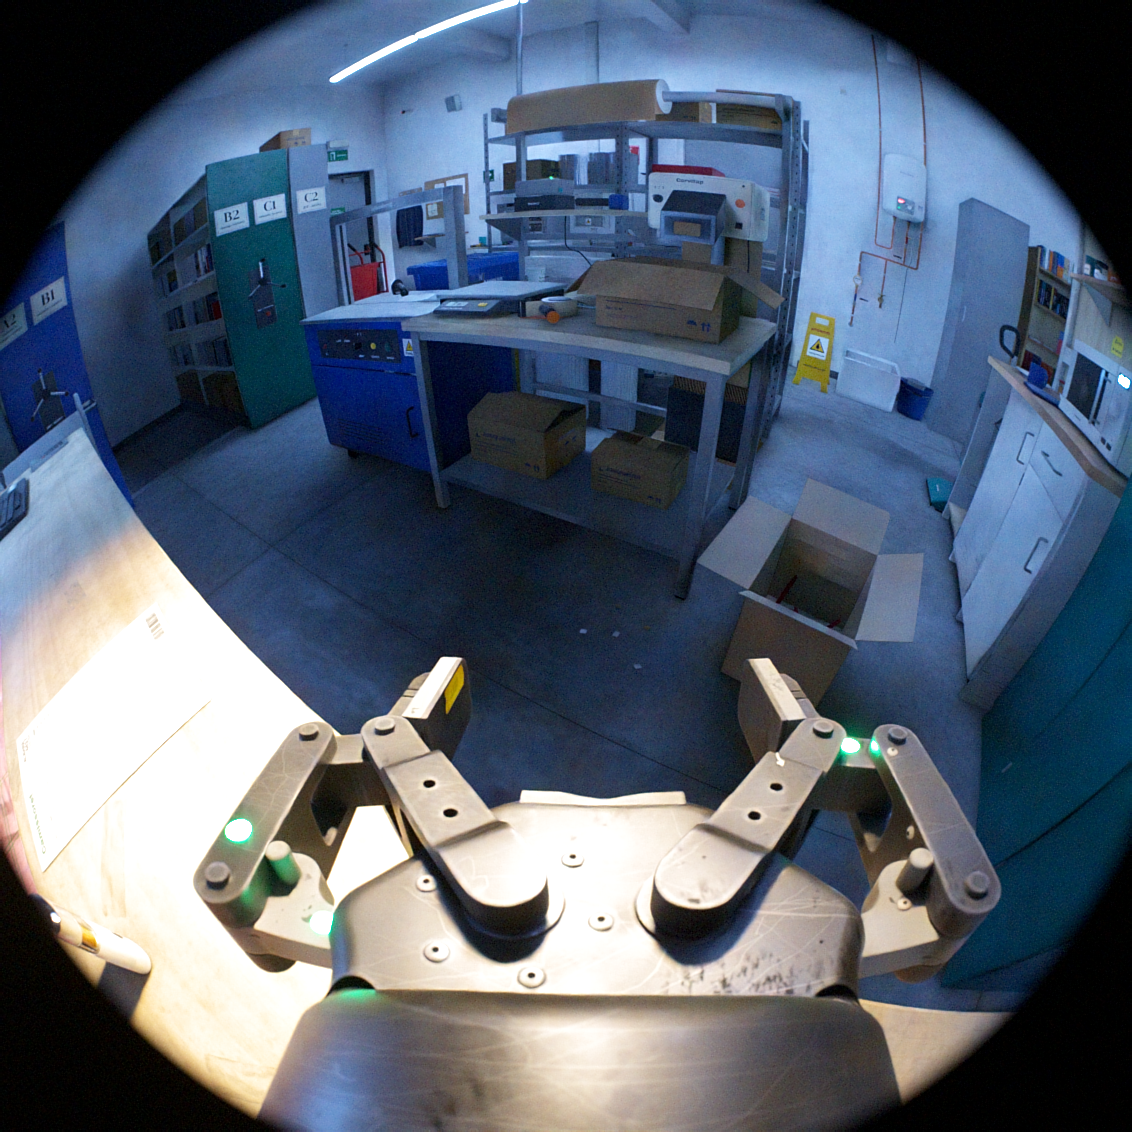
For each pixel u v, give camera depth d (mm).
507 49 2638
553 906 60
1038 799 623
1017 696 926
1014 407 1153
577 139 2159
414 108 3521
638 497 1679
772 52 1827
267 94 2323
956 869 50
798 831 78
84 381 1545
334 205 4136
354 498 2095
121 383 2876
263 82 2061
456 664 140
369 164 4026
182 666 258
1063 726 639
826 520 1336
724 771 1124
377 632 1488
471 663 1400
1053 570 817
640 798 86
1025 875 523
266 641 1446
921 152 1829
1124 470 580
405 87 3322
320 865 82
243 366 2555
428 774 83
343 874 176
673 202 1101
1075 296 1013
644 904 59
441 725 123
